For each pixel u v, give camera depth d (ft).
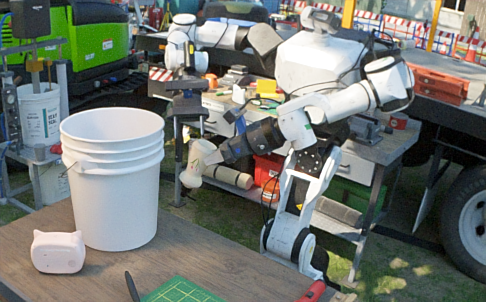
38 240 4.194
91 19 11.213
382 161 6.913
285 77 4.646
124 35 12.674
